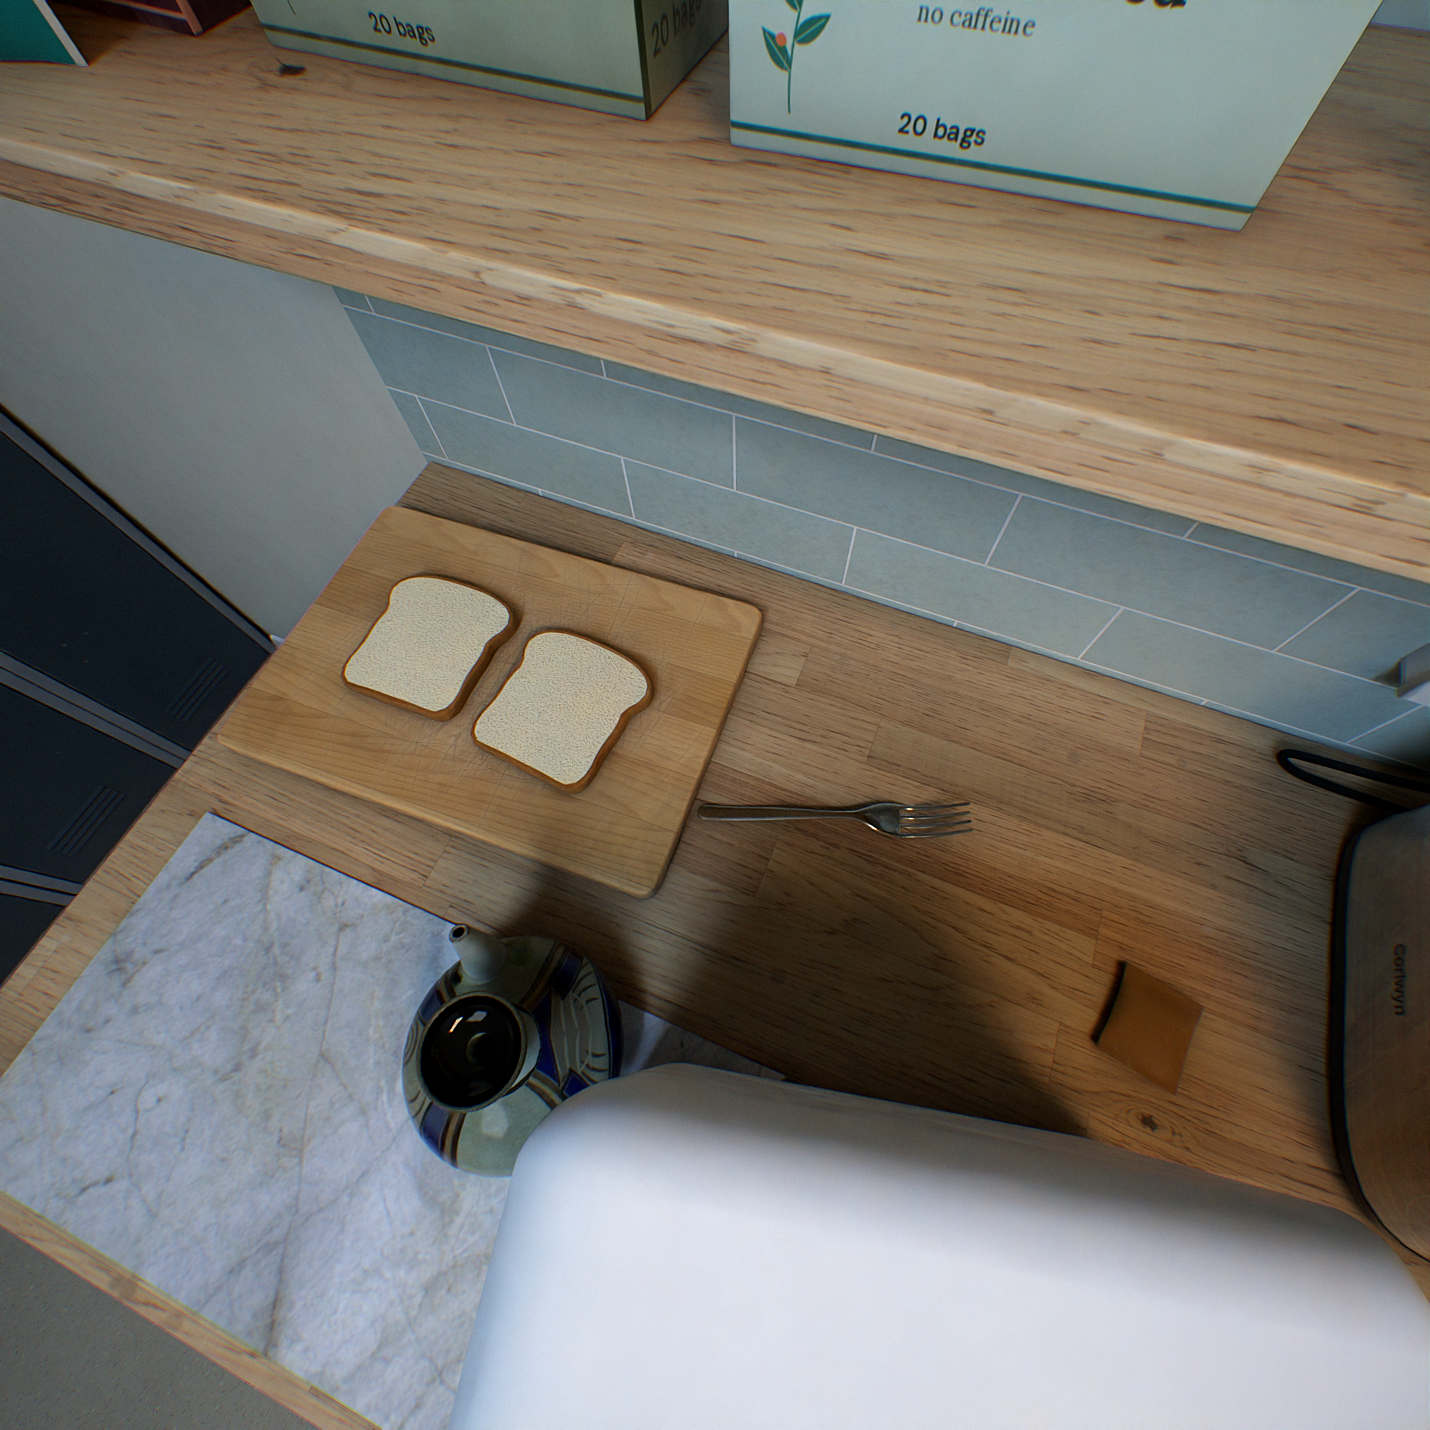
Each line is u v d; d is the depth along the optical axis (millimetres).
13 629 1089
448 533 608
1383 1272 202
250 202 192
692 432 512
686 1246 202
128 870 501
